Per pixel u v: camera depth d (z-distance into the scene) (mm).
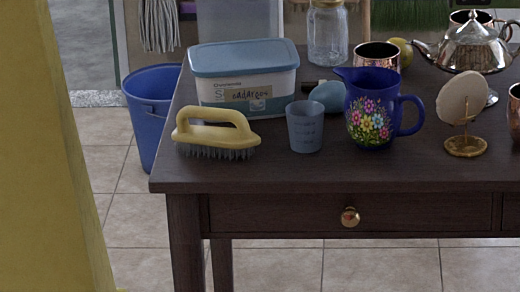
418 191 2210
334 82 2416
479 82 2259
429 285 3352
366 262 3463
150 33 4128
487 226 2273
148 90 3992
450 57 2389
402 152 2294
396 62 2431
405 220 2279
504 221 2267
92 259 2829
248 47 2465
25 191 2730
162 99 4019
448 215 2269
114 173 3958
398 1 4067
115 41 4417
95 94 4460
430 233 2289
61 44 4863
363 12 3931
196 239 2308
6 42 2619
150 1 4074
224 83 2386
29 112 2671
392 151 2298
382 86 2329
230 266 2899
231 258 2901
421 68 2602
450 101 2248
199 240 2309
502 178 2196
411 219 2278
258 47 2463
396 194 2258
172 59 4281
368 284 3370
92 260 2827
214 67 2391
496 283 3344
